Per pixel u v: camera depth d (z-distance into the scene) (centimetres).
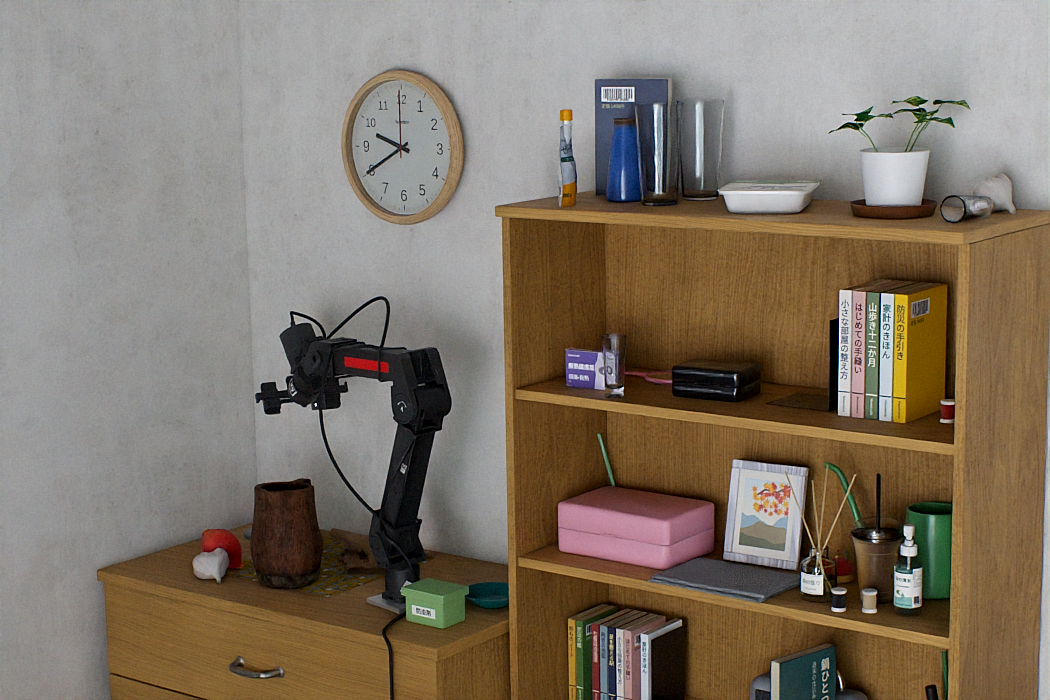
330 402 378.6
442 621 341.5
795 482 329.0
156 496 396.8
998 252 288.2
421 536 392.4
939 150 312.4
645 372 342.9
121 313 385.0
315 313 400.4
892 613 305.4
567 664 355.8
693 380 323.2
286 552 364.3
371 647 341.7
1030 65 301.1
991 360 290.1
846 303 304.9
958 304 283.2
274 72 396.8
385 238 385.8
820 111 324.0
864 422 303.4
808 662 317.0
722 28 332.7
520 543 341.4
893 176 296.1
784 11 325.1
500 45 361.5
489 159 367.2
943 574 310.7
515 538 340.2
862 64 318.1
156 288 391.2
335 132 389.4
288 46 393.4
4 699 372.5
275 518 364.0
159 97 386.8
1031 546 308.0
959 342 284.0
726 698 351.2
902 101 290.9
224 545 377.0
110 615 383.4
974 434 288.3
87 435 381.5
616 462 357.7
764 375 335.9
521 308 335.0
